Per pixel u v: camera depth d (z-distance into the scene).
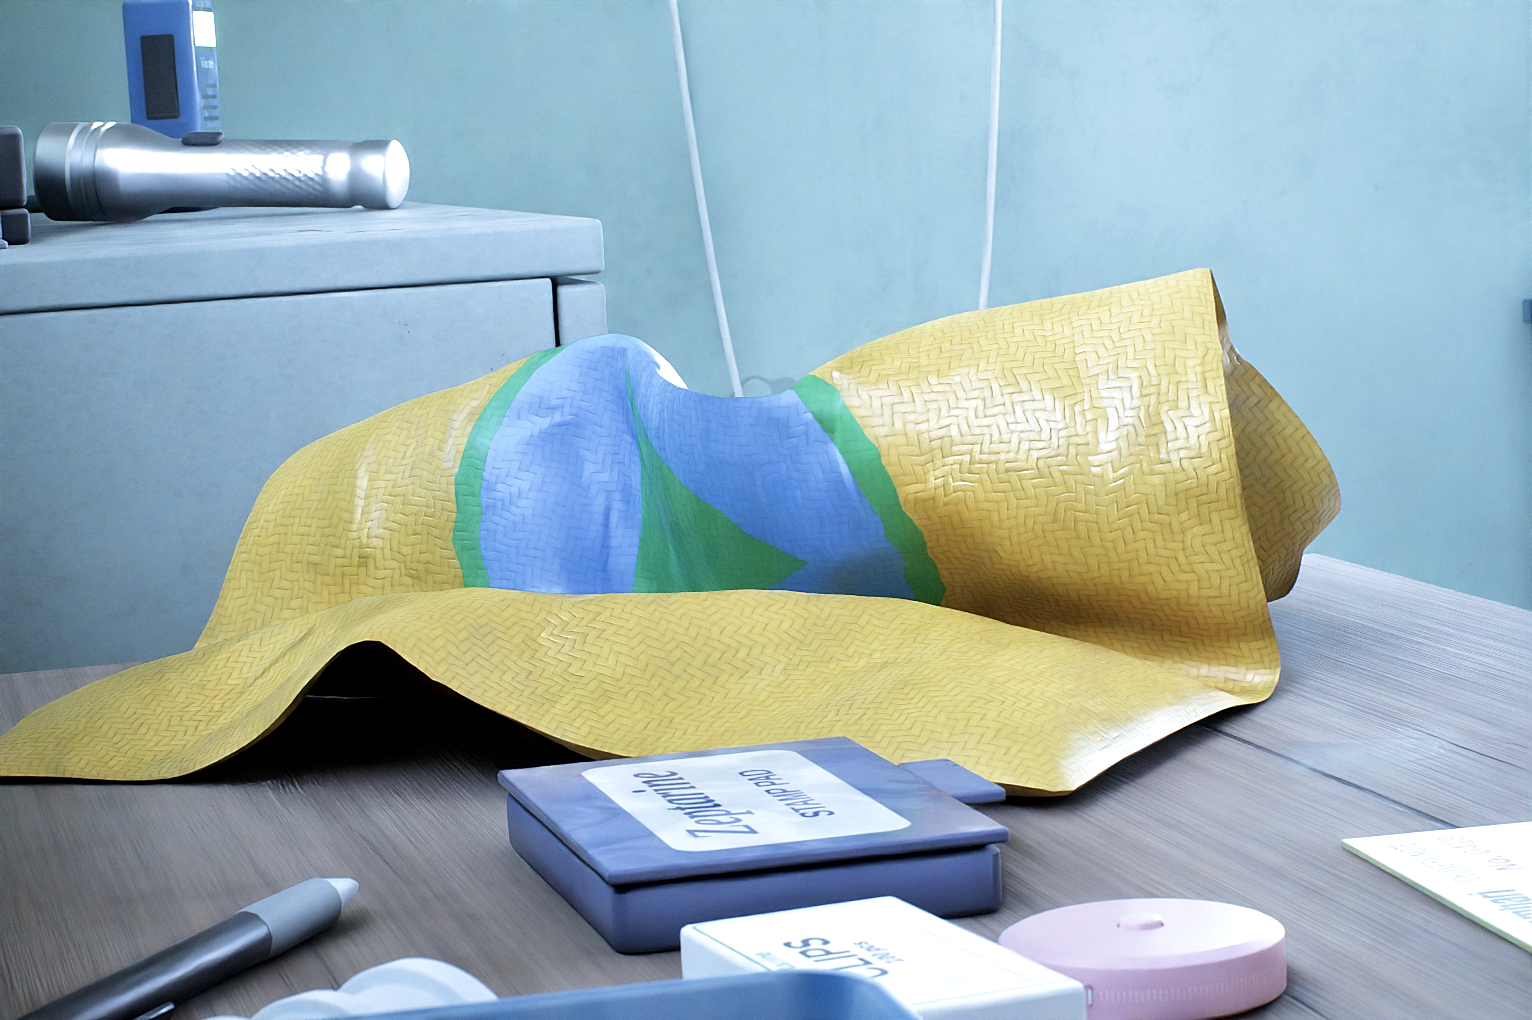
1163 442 0.921
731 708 0.873
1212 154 2.928
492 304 1.316
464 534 1.022
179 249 1.287
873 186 2.861
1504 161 2.991
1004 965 0.578
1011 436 0.927
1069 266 2.907
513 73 2.782
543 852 0.765
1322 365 2.969
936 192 2.874
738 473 0.953
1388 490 2.994
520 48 2.781
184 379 1.291
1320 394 2.971
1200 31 2.915
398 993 0.528
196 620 1.300
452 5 2.765
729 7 2.819
